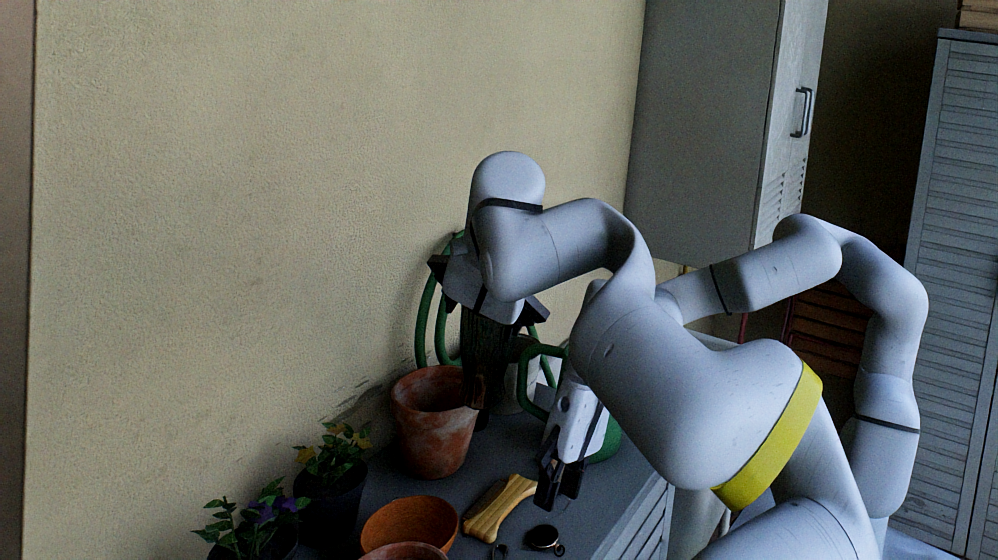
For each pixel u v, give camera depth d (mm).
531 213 666
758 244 1764
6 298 146
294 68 873
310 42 889
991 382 2078
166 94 733
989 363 2078
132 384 744
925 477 2170
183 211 768
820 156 2664
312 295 948
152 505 784
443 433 1016
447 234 1199
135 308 735
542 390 1314
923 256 2138
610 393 490
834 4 2616
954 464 2130
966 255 2094
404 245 1103
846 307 2526
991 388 2079
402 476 1035
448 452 1032
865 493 986
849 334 2491
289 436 945
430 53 1098
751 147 1720
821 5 2086
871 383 1025
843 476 482
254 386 883
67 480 700
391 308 1095
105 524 741
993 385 2078
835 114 2634
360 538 845
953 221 2100
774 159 1793
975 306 2091
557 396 940
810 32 1990
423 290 1160
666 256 1823
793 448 468
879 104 2570
